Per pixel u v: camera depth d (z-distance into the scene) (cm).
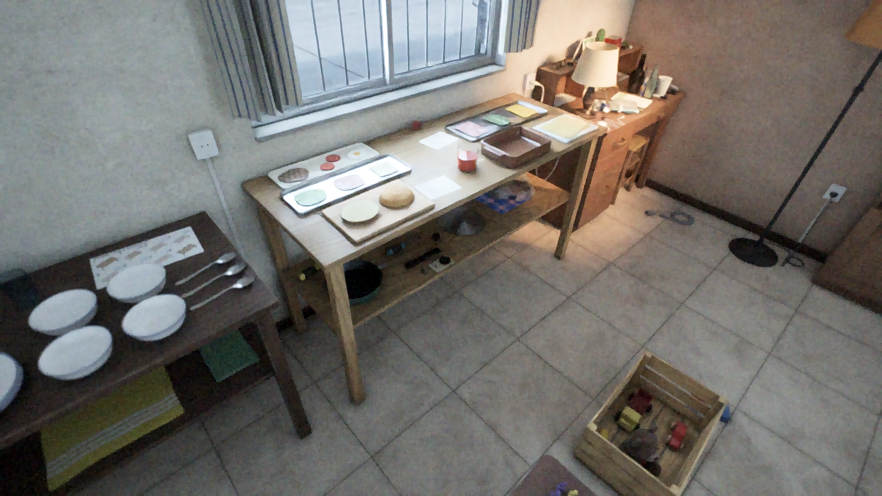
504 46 210.8
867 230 224.6
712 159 294.6
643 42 296.1
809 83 240.8
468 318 227.6
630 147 292.6
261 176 168.7
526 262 263.8
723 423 186.0
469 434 178.8
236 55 130.4
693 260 270.0
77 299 120.3
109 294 118.6
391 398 190.5
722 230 295.7
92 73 119.2
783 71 247.0
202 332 116.0
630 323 228.3
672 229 294.8
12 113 112.4
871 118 228.1
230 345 157.6
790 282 256.9
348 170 172.3
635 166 318.1
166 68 130.2
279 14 133.1
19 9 104.2
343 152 184.0
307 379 196.6
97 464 125.2
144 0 119.0
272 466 166.6
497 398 192.0
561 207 282.3
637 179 340.9
